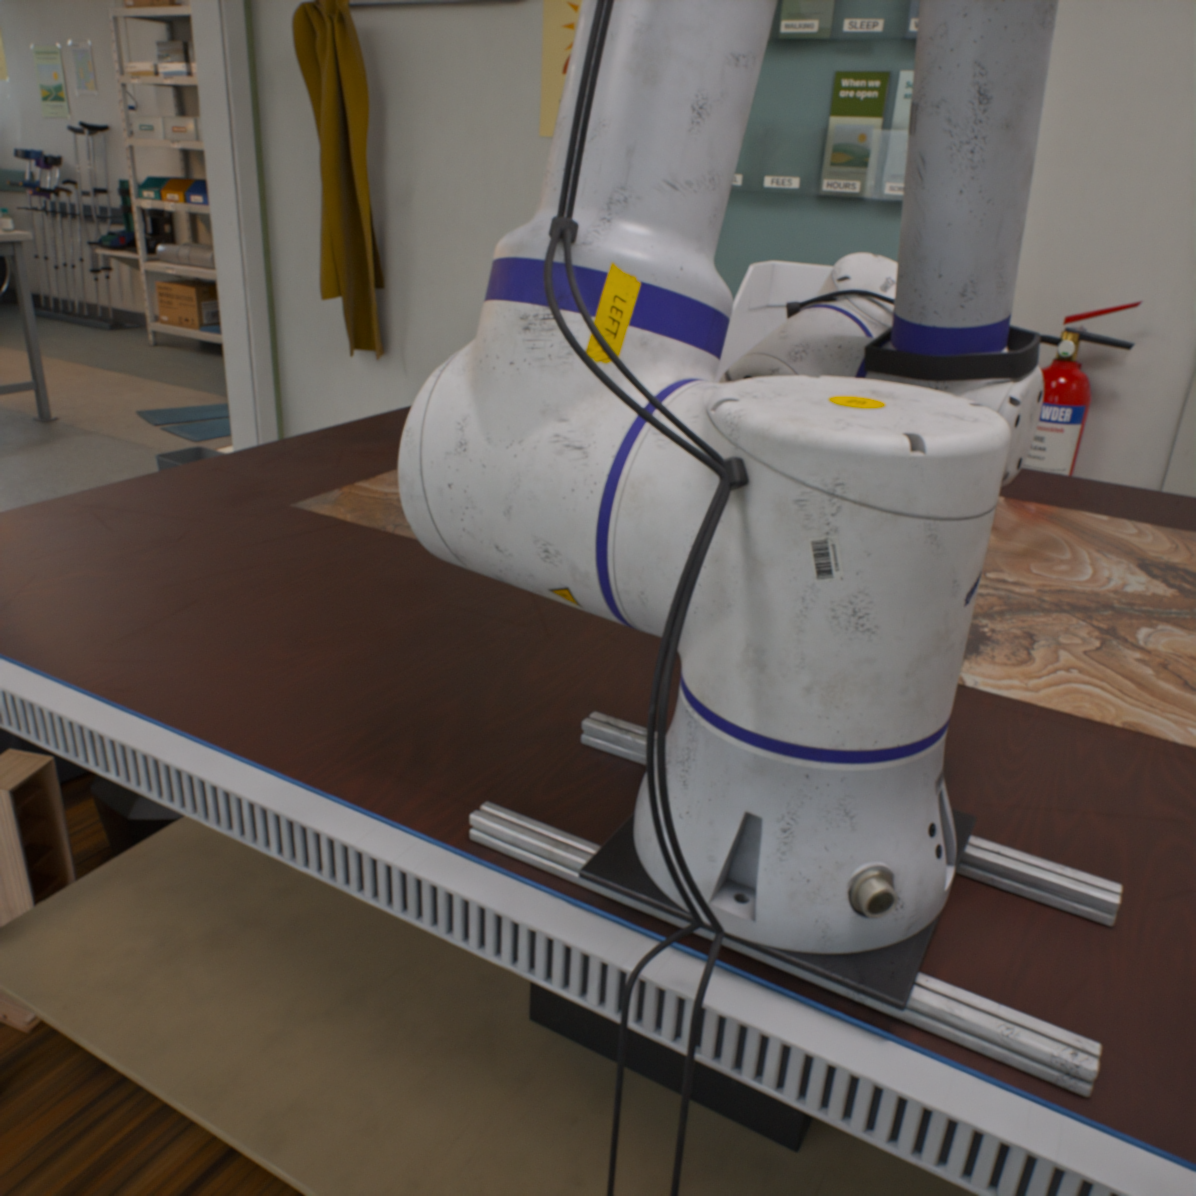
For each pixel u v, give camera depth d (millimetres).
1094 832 718
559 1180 1038
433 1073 1151
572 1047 1195
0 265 7267
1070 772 790
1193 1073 525
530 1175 1042
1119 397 1783
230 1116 1087
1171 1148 483
